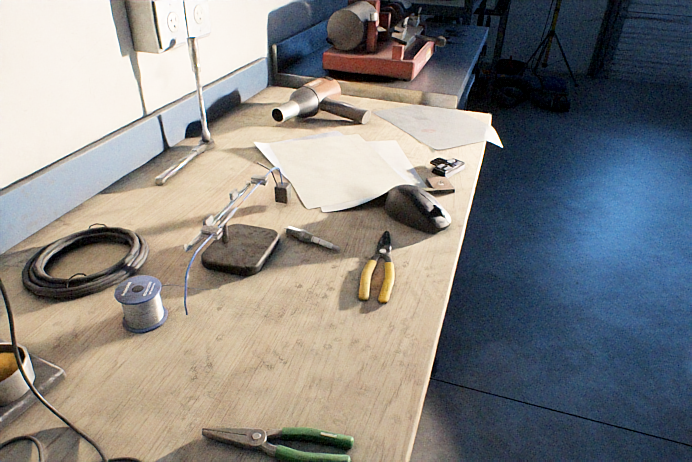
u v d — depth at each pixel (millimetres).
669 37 4637
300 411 519
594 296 2109
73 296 653
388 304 664
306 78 1470
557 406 1632
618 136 3656
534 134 3639
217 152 1052
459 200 909
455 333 1900
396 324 633
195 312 640
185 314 636
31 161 774
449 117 1271
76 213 832
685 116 4072
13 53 713
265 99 1347
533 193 2870
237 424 504
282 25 1508
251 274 703
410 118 1256
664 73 4812
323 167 1003
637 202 2817
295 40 1566
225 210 724
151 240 772
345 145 1099
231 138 1117
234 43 1270
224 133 1140
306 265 731
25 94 743
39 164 789
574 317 1995
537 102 4072
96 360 569
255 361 574
